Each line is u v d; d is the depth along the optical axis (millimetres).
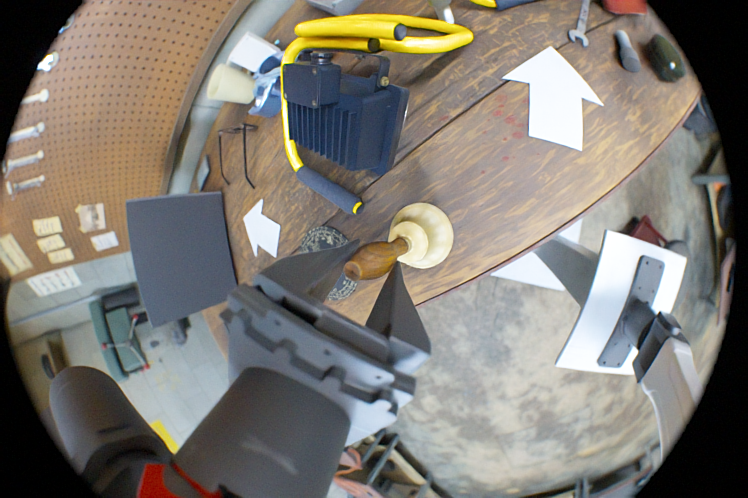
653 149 82
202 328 1445
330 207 332
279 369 70
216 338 800
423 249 213
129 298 769
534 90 160
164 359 1055
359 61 263
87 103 132
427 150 245
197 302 420
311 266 100
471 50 185
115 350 555
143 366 666
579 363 212
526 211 200
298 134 231
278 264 89
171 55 235
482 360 1096
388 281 140
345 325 79
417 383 1354
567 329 811
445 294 267
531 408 930
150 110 311
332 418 64
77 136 157
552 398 850
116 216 457
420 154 250
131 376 759
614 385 577
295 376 69
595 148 139
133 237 292
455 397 1218
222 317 69
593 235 698
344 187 313
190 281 411
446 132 229
